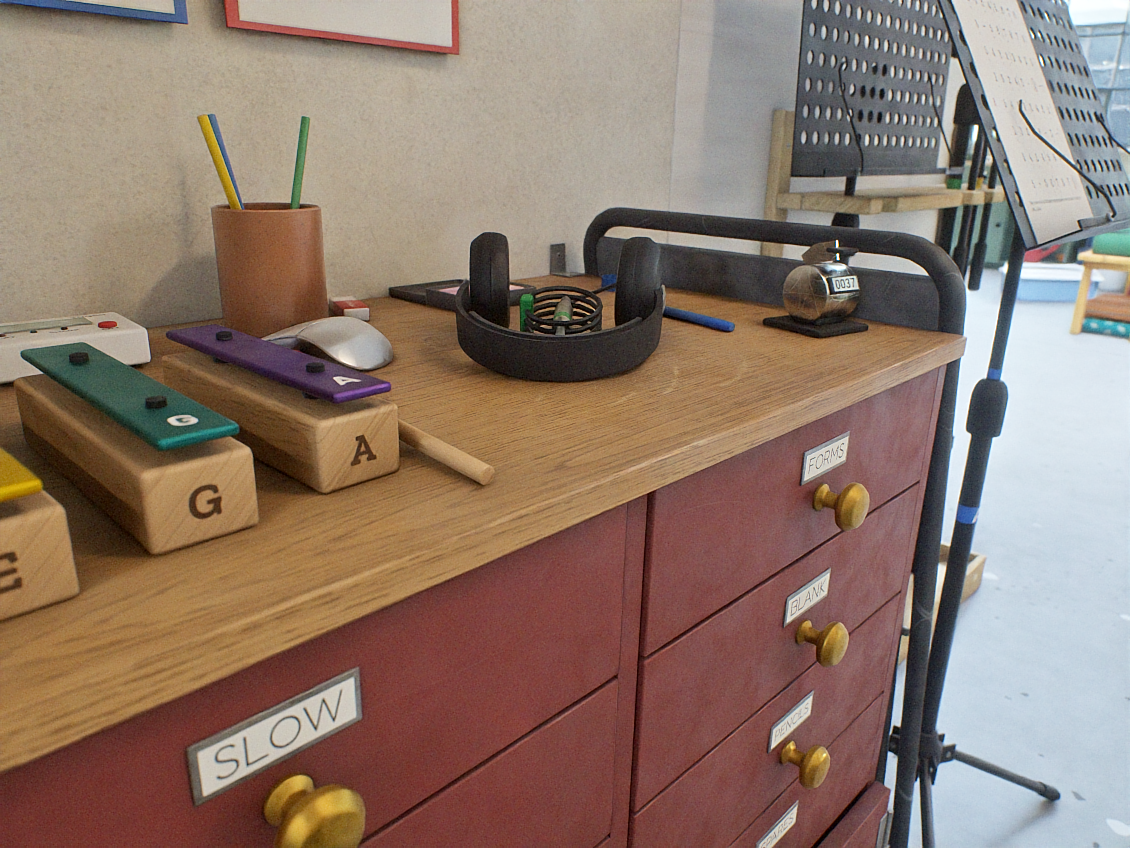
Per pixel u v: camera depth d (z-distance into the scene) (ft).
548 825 1.464
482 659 1.233
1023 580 6.449
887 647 2.594
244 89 2.244
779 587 1.918
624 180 3.423
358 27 2.381
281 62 2.298
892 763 4.493
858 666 2.441
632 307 2.033
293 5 2.234
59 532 0.888
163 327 2.203
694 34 3.521
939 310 2.393
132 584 0.952
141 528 1.013
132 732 0.864
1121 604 6.139
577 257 3.331
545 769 1.417
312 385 1.193
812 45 3.387
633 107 3.358
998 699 5.040
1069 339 14.850
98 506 1.147
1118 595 6.263
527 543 1.188
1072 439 9.657
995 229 22.923
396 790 1.167
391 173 2.630
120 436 1.088
